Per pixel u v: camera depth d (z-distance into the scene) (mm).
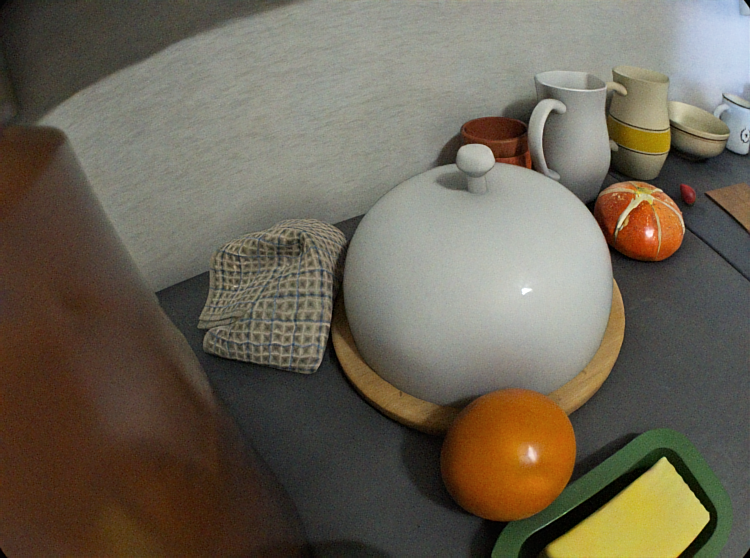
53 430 61
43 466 55
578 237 248
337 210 488
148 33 300
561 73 413
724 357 248
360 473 258
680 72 531
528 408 192
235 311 359
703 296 302
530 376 241
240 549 121
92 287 92
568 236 246
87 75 296
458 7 386
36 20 230
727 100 462
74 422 68
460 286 238
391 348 265
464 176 299
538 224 248
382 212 299
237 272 392
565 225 251
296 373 334
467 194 278
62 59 272
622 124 434
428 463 256
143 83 328
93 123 327
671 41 486
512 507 176
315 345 327
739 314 272
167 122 361
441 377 251
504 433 185
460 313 236
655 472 178
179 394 124
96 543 61
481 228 251
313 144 432
